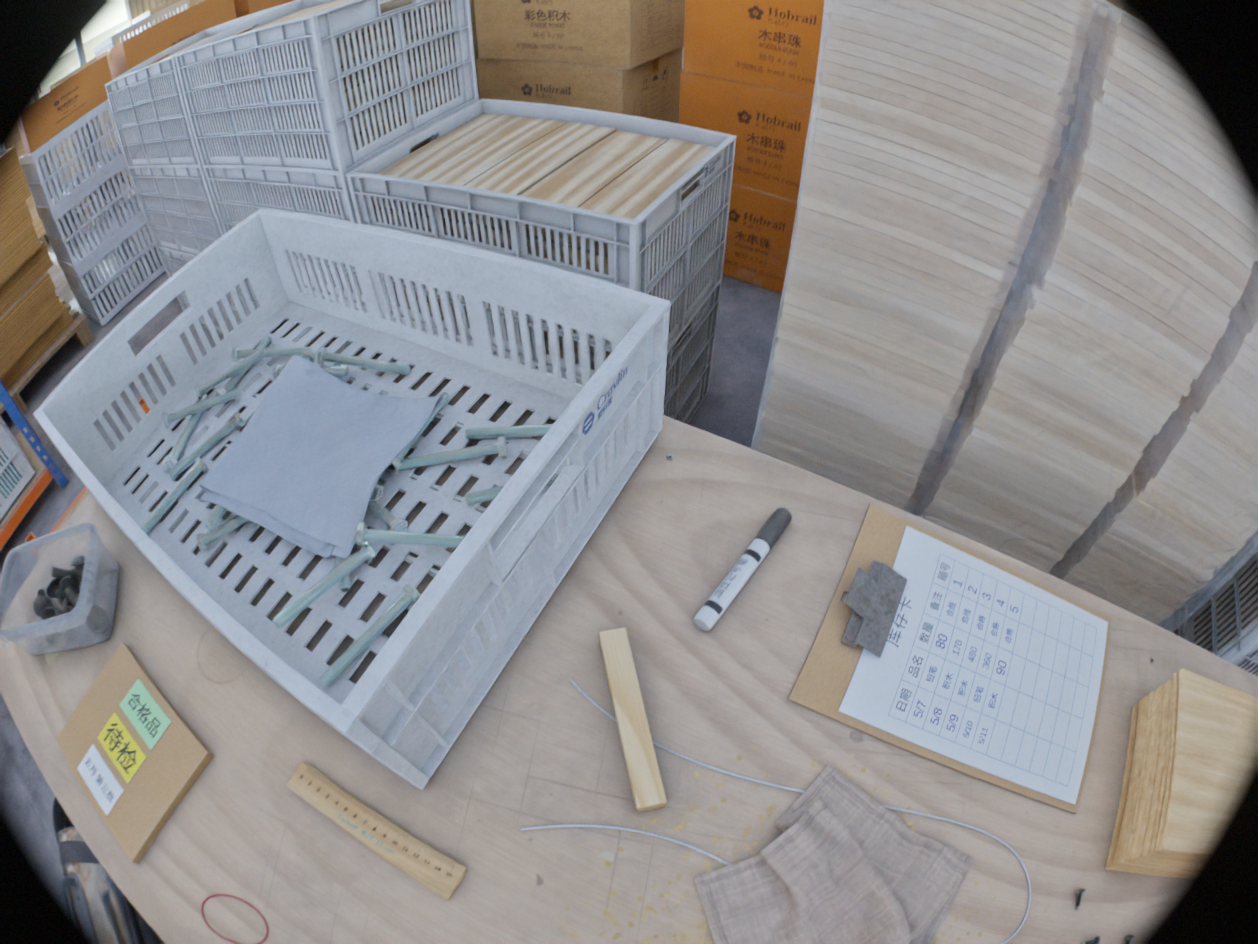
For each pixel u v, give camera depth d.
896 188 0.622
